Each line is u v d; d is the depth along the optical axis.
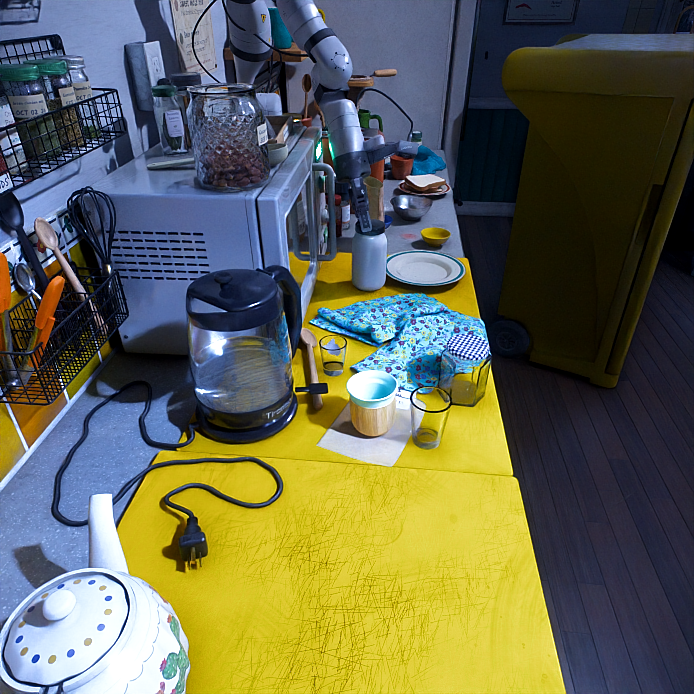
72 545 0.665
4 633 0.445
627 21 3.515
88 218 0.825
